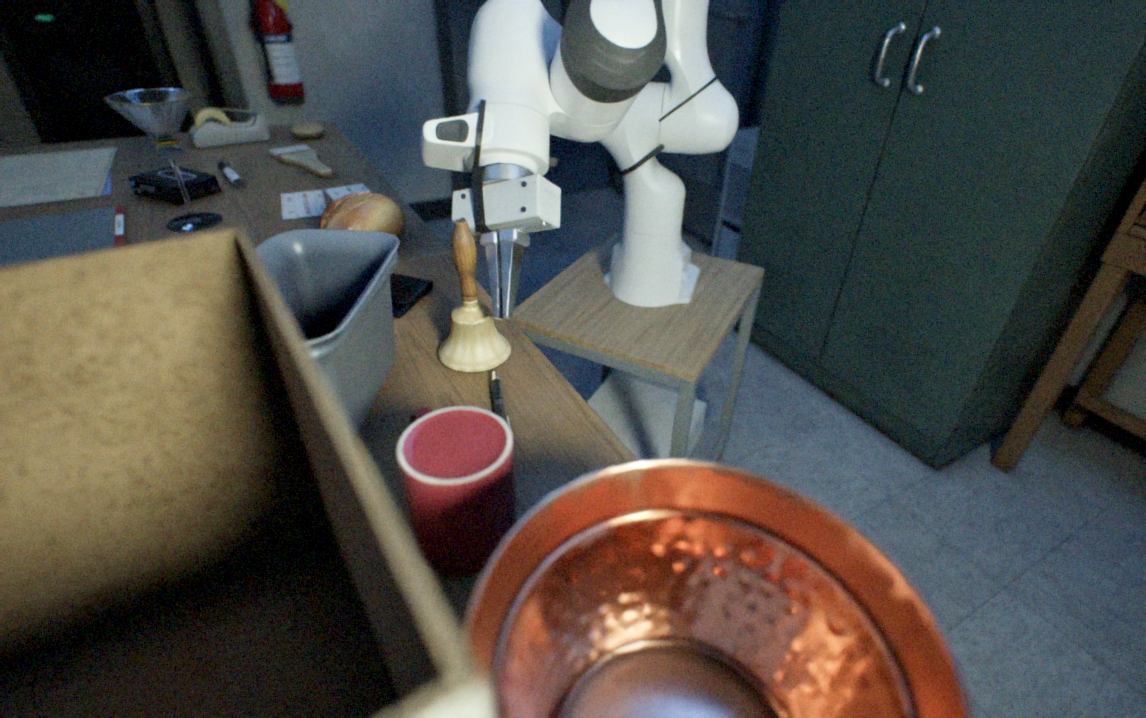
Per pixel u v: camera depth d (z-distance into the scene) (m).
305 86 2.464
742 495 0.345
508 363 0.675
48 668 0.376
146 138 1.345
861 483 1.616
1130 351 1.690
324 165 1.195
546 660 0.336
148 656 0.384
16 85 3.174
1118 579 1.391
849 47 1.535
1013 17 1.213
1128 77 1.096
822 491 1.586
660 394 1.499
